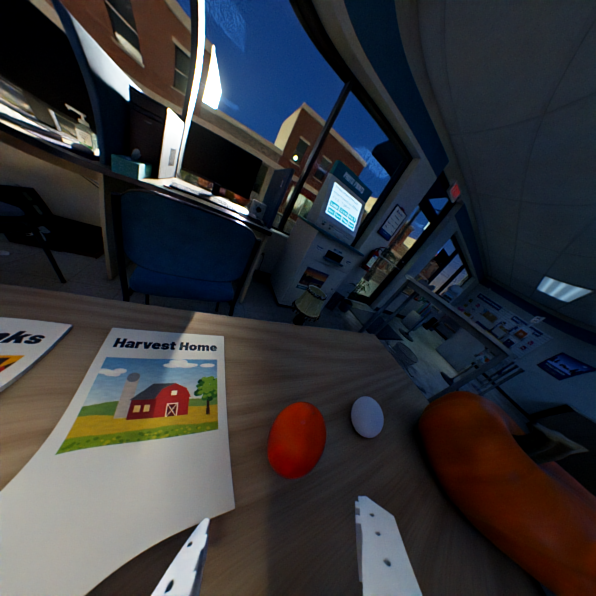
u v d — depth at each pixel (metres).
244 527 0.096
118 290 0.959
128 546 0.070
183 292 0.667
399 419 0.259
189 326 0.211
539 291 3.144
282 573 0.086
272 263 2.033
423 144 1.550
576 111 0.951
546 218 1.614
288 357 0.256
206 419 0.139
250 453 0.137
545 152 1.149
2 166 0.824
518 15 0.815
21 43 0.576
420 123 1.392
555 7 0.782
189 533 0.083
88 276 0.907
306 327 0.348
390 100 1.207
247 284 1.381
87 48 0.469
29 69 0.599
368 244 2.311
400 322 3.987
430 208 2.360
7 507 0.066
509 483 0.126
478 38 0.894
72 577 0.062
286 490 0.126
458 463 0.160
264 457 0.139
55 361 0.110
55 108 0.652
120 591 0.065
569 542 0.108
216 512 0.095
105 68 0.519
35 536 0.064
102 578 0.064
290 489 0.127
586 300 2.403
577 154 1.086
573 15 0.783
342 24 0.856
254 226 1.048
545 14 0.796
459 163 1.811
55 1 0.426
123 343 0.149
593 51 0.822
